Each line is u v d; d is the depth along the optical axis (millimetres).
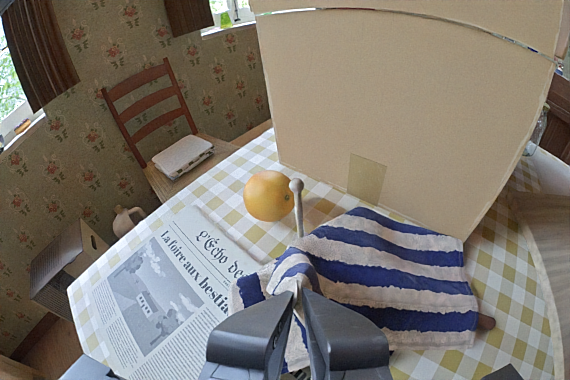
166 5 716
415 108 174
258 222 294
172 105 1074
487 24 83
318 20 175
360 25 155
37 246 686
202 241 266
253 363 55
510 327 137
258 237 277
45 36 380
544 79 75
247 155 405
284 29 203
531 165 298
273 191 244
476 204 181
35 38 334
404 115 187
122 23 655
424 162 201
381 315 170
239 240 277
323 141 279
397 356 158
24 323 604
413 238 233
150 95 913
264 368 55
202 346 176
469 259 209
